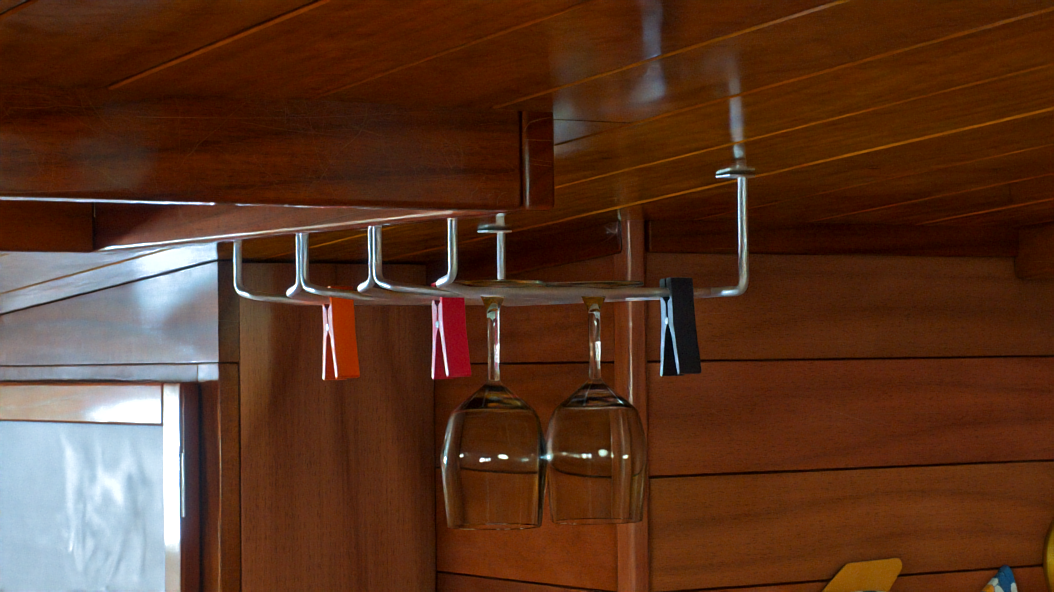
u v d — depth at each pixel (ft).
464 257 7.298
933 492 7.223
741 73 4.501
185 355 7.282
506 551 7.162
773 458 6.919
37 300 8.023
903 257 7.186
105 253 6.415
